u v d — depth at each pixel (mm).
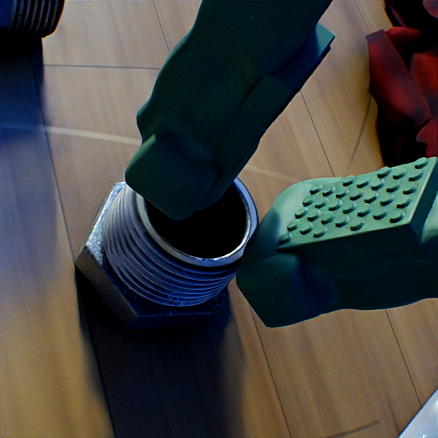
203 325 184
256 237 152
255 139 135
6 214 178
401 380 205
